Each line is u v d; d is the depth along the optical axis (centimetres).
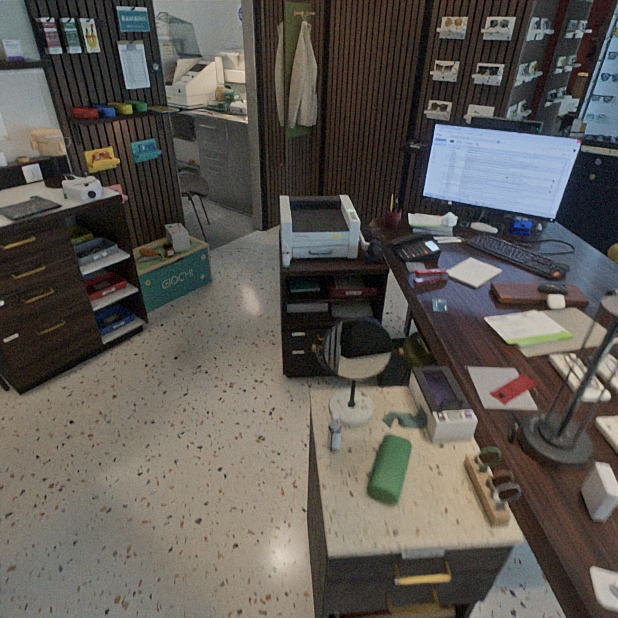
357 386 233.1
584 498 96.2
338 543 88.8
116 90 253.6
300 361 224.5
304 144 402.9
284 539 163.5
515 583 151.6
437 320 154.8
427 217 225.2
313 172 418.8
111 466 189.4
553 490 98.5
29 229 192.8
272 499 177.2
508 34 273.8
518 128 192.1
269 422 211.4
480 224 220.2
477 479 98.0
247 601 145.8
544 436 105.7
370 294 210.7
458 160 210.3
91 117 230.9
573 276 183.4
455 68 301.1
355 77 351.1
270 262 352.7
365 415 115.1
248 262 352.3
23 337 208.0
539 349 140.9
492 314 158.4
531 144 192.7
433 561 94.2
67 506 173.5
